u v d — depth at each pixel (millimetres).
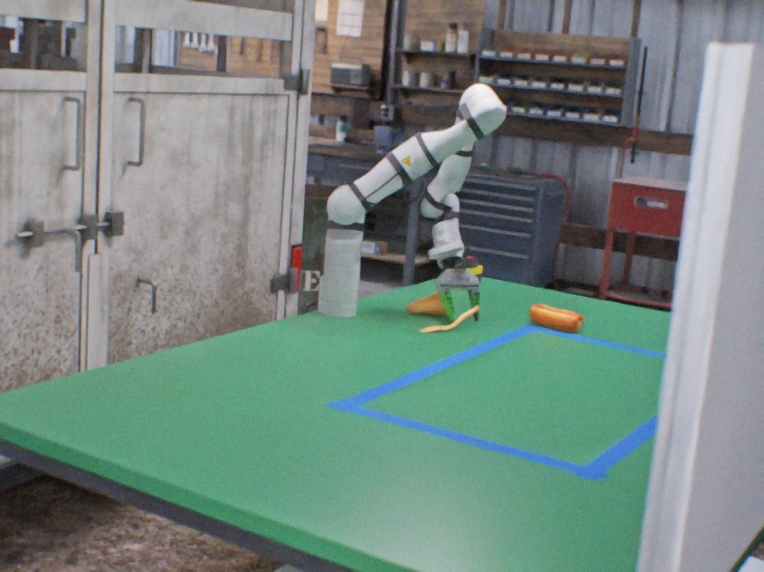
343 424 1998
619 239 7373
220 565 3319
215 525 1646
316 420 2008
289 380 2237
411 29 7916
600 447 1984
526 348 2643
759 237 1318
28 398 2001
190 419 1959
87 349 3076
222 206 3520
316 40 8331
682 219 6560
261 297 3795
